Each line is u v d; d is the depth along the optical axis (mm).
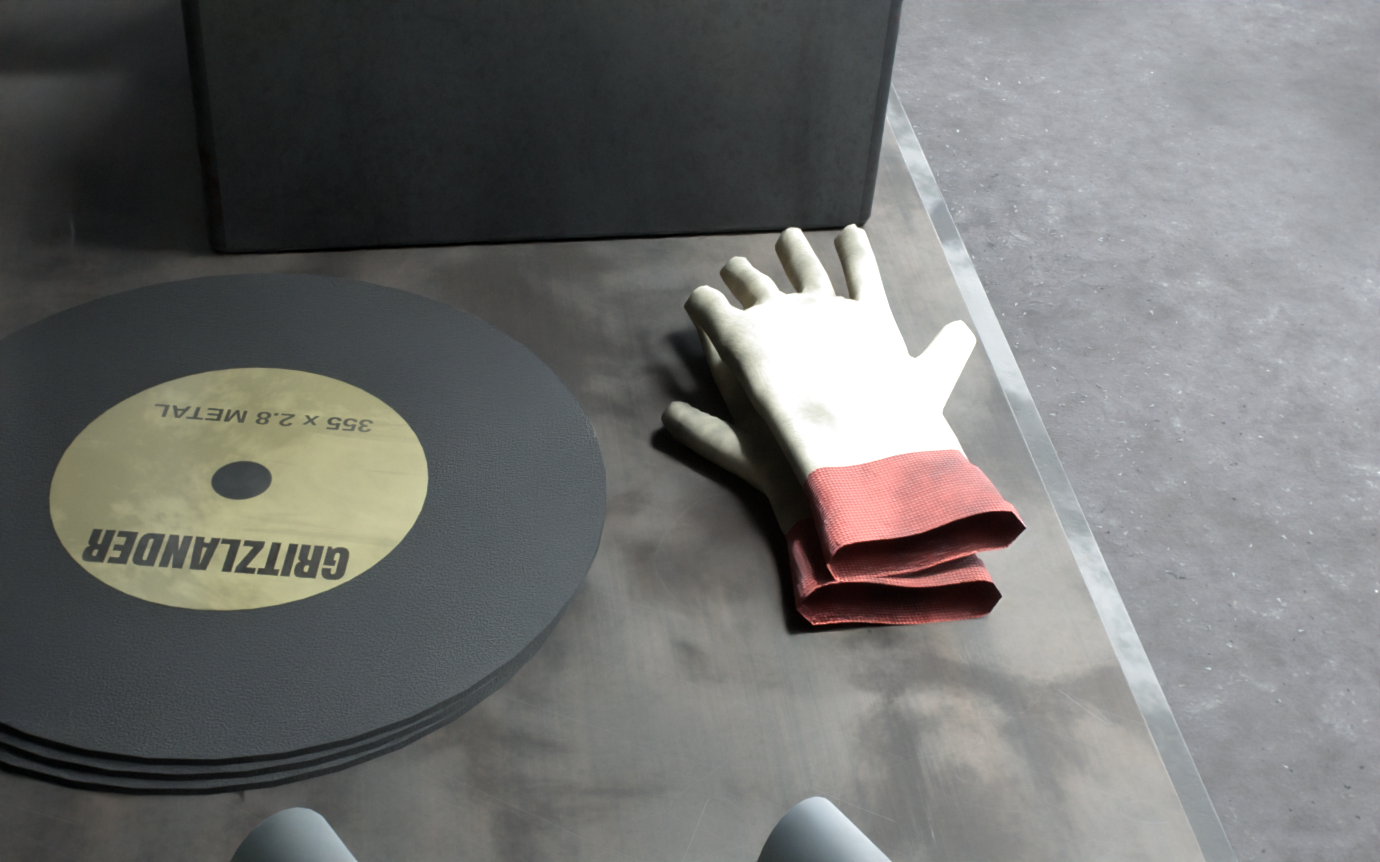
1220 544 1482
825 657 978
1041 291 1736
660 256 1252
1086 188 1878
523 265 1236
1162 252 1796
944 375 1092
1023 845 891
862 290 1146
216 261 1221
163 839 868
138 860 858
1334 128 1997
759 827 891
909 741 937
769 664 973
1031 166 1905
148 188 1282
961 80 2034
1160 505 1514
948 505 997
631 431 1111
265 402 1096
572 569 1003
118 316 1153
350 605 974
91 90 1377
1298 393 1637
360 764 908
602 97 1220
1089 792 918
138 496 1029
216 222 1215
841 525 986
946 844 889
